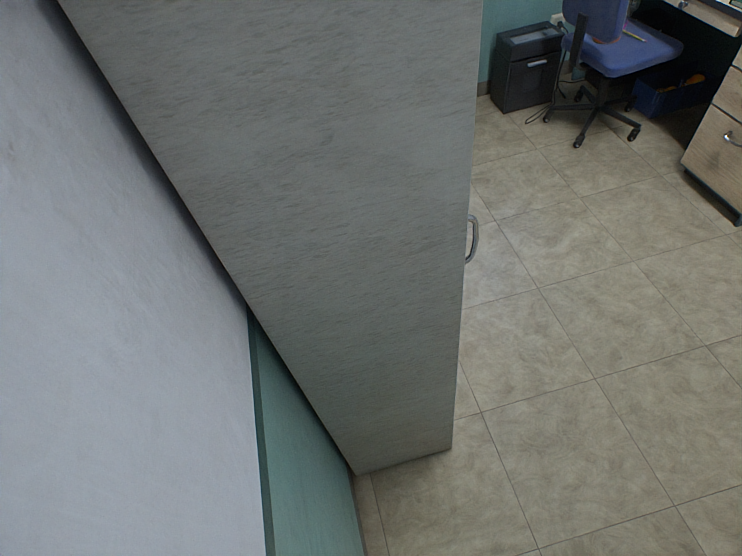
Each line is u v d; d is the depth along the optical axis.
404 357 0.924
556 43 2.442
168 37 0.370
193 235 0.554
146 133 0.428
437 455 1.534
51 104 0.317
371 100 0.459
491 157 2.493
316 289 0.678
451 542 1.368
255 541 0.475
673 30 2.735
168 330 0.407
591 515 1.362
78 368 0.267
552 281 1.918
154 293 0.399
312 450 0.946
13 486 0.200
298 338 0.771
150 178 0.465
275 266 0.616
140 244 0.399
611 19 1.895
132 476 0.291
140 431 0.315
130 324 0.343
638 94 2.520
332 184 0.530
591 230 2.065
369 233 0.611
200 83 0.404
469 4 0.408
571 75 2.905
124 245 0.368
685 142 2.355
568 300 1.848
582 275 1.918
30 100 0.293
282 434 0.724
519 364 1.702
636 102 2.552
